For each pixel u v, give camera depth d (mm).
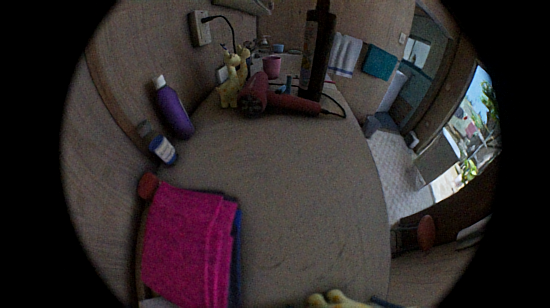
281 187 193
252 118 291
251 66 567
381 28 488
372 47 616
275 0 490
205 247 98
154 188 138
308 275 111
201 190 172
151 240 81
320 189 192
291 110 315
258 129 269
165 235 94
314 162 223
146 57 102
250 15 511
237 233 135
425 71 768
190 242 98
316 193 188
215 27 277
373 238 134
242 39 534
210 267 87
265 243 140
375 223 149
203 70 315
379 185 192
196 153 225
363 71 857
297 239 145
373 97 1095
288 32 727
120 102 81
